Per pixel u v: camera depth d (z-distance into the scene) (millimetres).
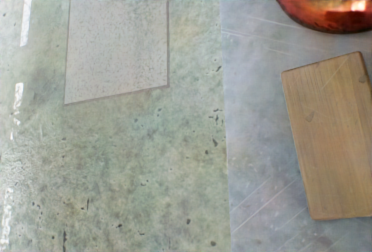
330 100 235
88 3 1671
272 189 270
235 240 276
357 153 221
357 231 237
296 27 287
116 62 1508
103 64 1543
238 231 276
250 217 274
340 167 224
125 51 1496
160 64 1393
